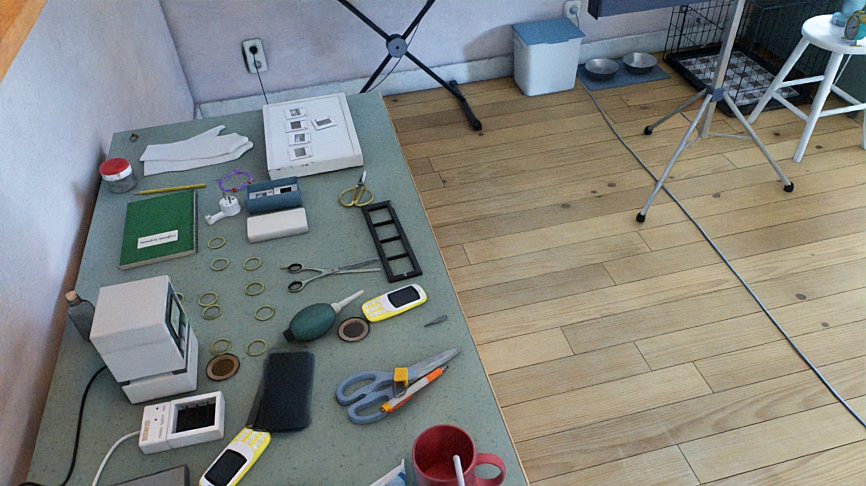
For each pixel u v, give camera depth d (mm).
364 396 983
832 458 1668
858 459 1662
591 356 1949
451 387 994
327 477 892
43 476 913
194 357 1032
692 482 1636
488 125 2964
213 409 971
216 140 1550
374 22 2974
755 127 2848
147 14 2412
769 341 1960
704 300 2097
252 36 2881
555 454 1712
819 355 1913
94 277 1219
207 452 929
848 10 2465
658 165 2668
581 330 2027
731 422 1759
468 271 2249
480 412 958
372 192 1380
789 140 2760
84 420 980
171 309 949
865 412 1763
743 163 2651
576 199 2524
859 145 2709
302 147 1459
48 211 1231
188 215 1329
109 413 988
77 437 953
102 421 977
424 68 2912
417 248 1238
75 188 1385
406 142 2889
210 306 1144
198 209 1363
